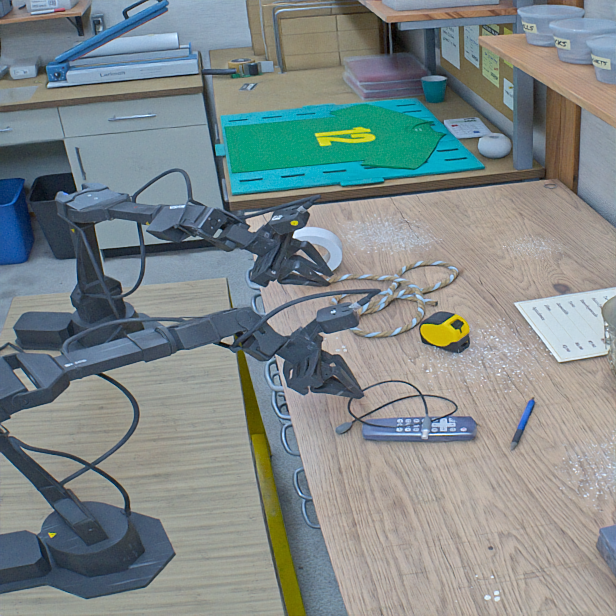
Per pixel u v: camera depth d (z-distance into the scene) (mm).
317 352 1080
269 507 1834
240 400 1458
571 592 844
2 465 1242
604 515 978
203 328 1007
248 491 1214
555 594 842
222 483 1231
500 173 2163
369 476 1075
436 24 1948
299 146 2355
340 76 3144
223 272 3280
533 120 2271
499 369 1324
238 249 3478
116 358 958
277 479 2097
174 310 1776
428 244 1777
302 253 1748
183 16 3591
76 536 1005
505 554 917
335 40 3239
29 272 3275
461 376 1309
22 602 939
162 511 1158
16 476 1217
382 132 2455
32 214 3815
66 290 3131
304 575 1737
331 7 3145
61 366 927
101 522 1039
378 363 1351
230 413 1419
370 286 1606
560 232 1814
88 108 3041
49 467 1247
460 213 1926
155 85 3108
